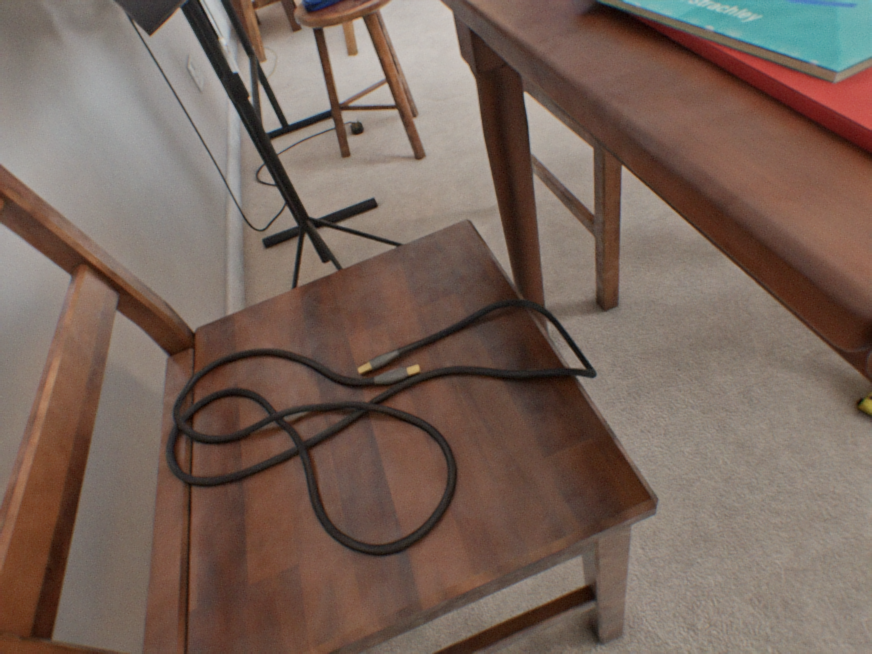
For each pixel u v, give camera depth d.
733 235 0.191
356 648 0.453
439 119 1.874
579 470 0.438
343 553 0.439
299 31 2.957
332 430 0.518
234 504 0.496
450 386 0.527
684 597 0.748
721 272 1.117
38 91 0.869
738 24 0.244
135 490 0.728
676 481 0.855
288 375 0.590
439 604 0.404
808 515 0.780
